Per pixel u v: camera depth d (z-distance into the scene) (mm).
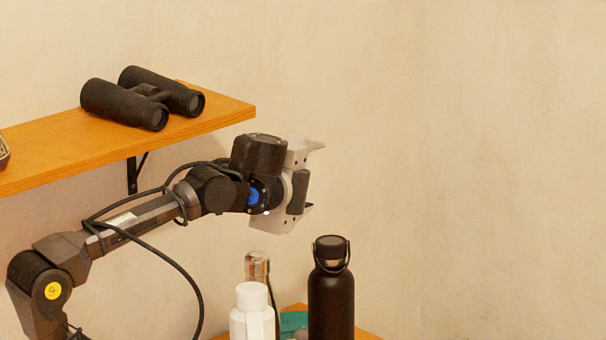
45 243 2379
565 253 3141
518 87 3124
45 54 2670
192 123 2660
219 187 2445
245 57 2958
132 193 2856
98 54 2741
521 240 3211
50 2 2652
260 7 2953
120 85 2732
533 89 3099
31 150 2559
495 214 3242
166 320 2986
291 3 3001
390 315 3394
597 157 3032
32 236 2741
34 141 2594
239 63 2952
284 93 3043
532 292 3224
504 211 3224
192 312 3024
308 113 3097
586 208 3079
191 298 3014
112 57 2761
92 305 2863
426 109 3304
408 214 3355
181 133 2642
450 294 3382
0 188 2436
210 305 3050
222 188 2449
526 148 3146
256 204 2500
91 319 2869
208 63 2904
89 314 2863
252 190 2500
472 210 3283
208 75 2911
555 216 3136
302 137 2603
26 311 2345
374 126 3225
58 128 2645
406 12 3207
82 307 2849
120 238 2389
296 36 3029
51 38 2670
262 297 2642
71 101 2727
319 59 3082
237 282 3081
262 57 2986
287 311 3070
